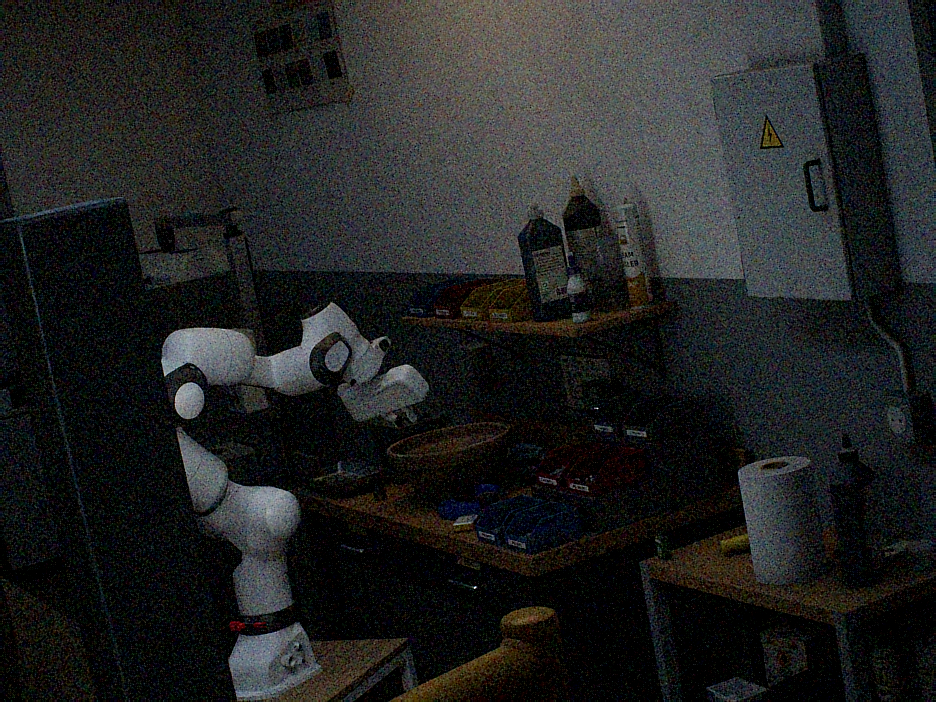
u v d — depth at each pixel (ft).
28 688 2.097
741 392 12.577
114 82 19.643
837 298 10.820
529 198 14.427
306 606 17.181
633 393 13.026
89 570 1.822
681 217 12.706
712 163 12.245
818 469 12.022
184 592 1.854
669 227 12.861
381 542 14.073
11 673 1.981
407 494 14.273
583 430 14.350
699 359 12.924
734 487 12.570
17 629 2.368
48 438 1.838
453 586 13.142
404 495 14.259
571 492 12.316
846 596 10.452
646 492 12.221
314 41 17.080
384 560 14.106
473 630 17.172
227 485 12.072
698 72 12.134
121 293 1.811
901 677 11.110
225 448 19.264
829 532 11.775
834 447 11.820
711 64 11.990
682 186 12.607
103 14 19.550
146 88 19.811
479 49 14.546
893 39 10.430
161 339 20.016
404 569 13.819
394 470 15.067
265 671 11.959
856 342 11.380
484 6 14.320
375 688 17.784
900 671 11.104
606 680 15.180
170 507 1.843
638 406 12.576
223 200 20.102
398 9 15.561
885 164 10.754
